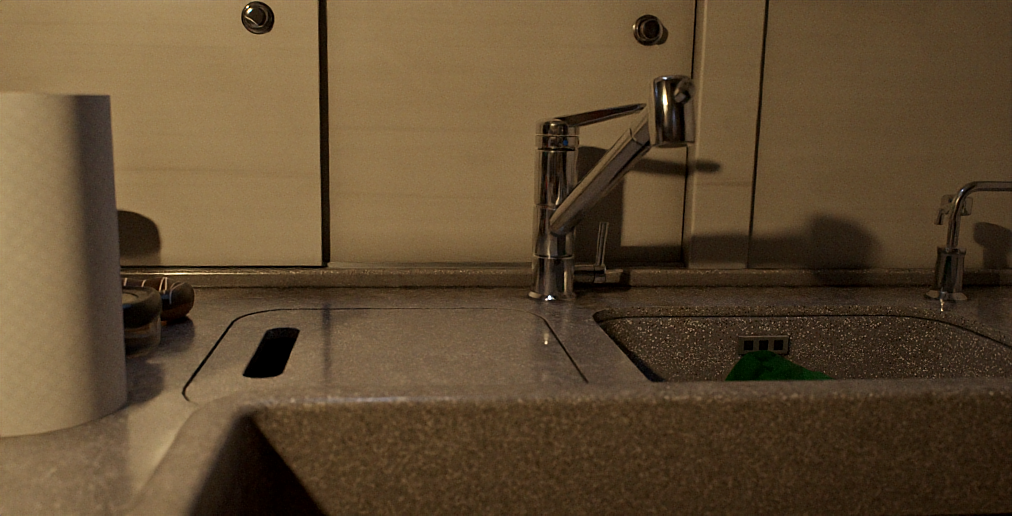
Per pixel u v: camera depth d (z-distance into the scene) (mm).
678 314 1031
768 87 1126
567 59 1112
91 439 599
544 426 614
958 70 1148
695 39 1124
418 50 1092
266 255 1096
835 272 1160
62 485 528
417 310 988
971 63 1148
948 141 1164
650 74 1126
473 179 1127
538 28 1102
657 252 1169
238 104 1060
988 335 961
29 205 581
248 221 1086
